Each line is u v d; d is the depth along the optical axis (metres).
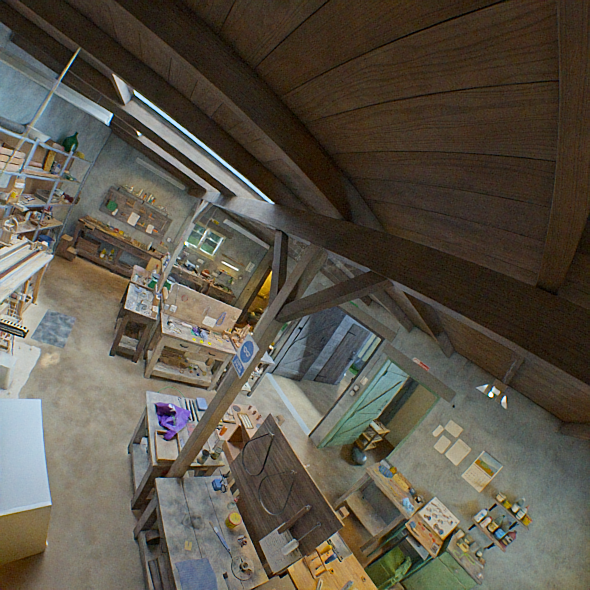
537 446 1.784
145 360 3.364
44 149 2.529
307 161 0.870
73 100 1.280
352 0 0.286
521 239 0.549
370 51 0.377
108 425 2.015
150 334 3.739
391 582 1.457
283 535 1.008
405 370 3.364
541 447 1.750
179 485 1.266
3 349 1.726
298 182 1.419
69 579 0.759
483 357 2.110
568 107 0.156
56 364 2.144
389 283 0.848
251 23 0.443
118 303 4.205
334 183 0.970
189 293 3.429
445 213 0.737
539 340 0.417
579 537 1.114
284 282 1.328
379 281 0.846
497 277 0.539
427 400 5.238
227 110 1.014
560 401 1.341
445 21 0.240
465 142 0.437
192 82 0.898
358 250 0.947
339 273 3.585
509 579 1.311
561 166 0.216
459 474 2.240
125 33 0.691
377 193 0.946
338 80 0.506
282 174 1.454
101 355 2.804
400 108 0.477
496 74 0.262
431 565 1.654
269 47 0.504
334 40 0.393
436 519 2.041
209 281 6.590
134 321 2.989
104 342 3.059
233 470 1.478
